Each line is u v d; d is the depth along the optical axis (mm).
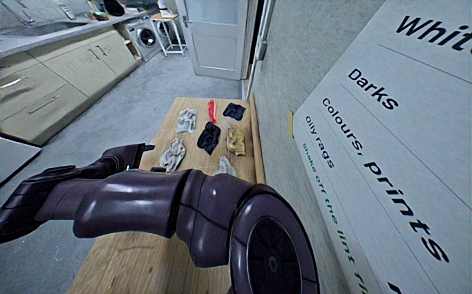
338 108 118
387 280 76
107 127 1227
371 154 89
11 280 597
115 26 1724
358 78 101
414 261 66
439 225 59
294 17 223
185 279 251
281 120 256
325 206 127
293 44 221
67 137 1130
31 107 967
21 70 913
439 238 59
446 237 57
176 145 453
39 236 700
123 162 216
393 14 80
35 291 580
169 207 107
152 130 1231
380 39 87
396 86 77
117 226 107
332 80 127
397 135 75
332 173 121
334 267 115
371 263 85
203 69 1895
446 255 57
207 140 474
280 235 87
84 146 1079
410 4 73
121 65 1718
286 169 222
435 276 59
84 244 689
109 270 254
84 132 1175
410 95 71
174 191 115
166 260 267
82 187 132
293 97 211
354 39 106
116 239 284
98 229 105
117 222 107
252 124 519
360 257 92
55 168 152
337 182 115
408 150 70
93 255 266
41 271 619
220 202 108
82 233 104
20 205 122
